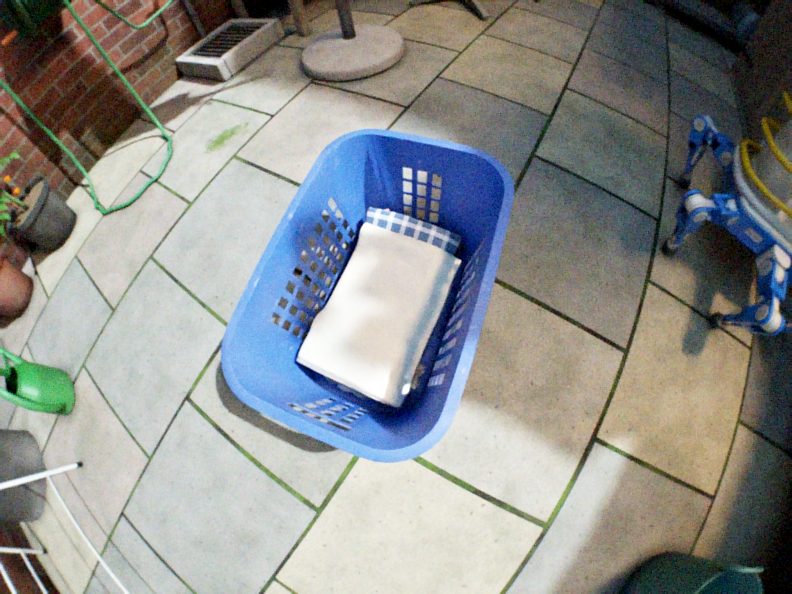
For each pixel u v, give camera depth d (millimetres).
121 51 1016
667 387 632
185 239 931
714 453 543
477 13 1286
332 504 626
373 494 629
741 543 420
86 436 713
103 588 520
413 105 1046
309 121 1066
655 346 674
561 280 766
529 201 859
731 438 545
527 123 974
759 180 446
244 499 639
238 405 727
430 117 1015
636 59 1124
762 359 600
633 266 758
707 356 639
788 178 391
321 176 634
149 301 862
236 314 520
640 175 865
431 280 699
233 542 597
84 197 1115
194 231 939
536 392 676
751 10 902
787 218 465
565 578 502
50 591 467
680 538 480
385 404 637
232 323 515
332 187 679
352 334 657
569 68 1092
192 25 1243
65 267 973
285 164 996
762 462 493
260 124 1095
